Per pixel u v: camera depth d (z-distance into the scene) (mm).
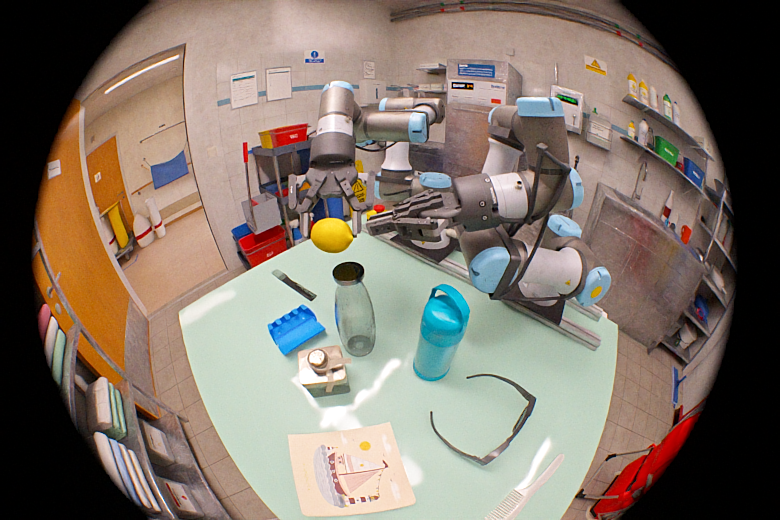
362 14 1330
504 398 348
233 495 438
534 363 399
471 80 1249
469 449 277
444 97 1870
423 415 341
